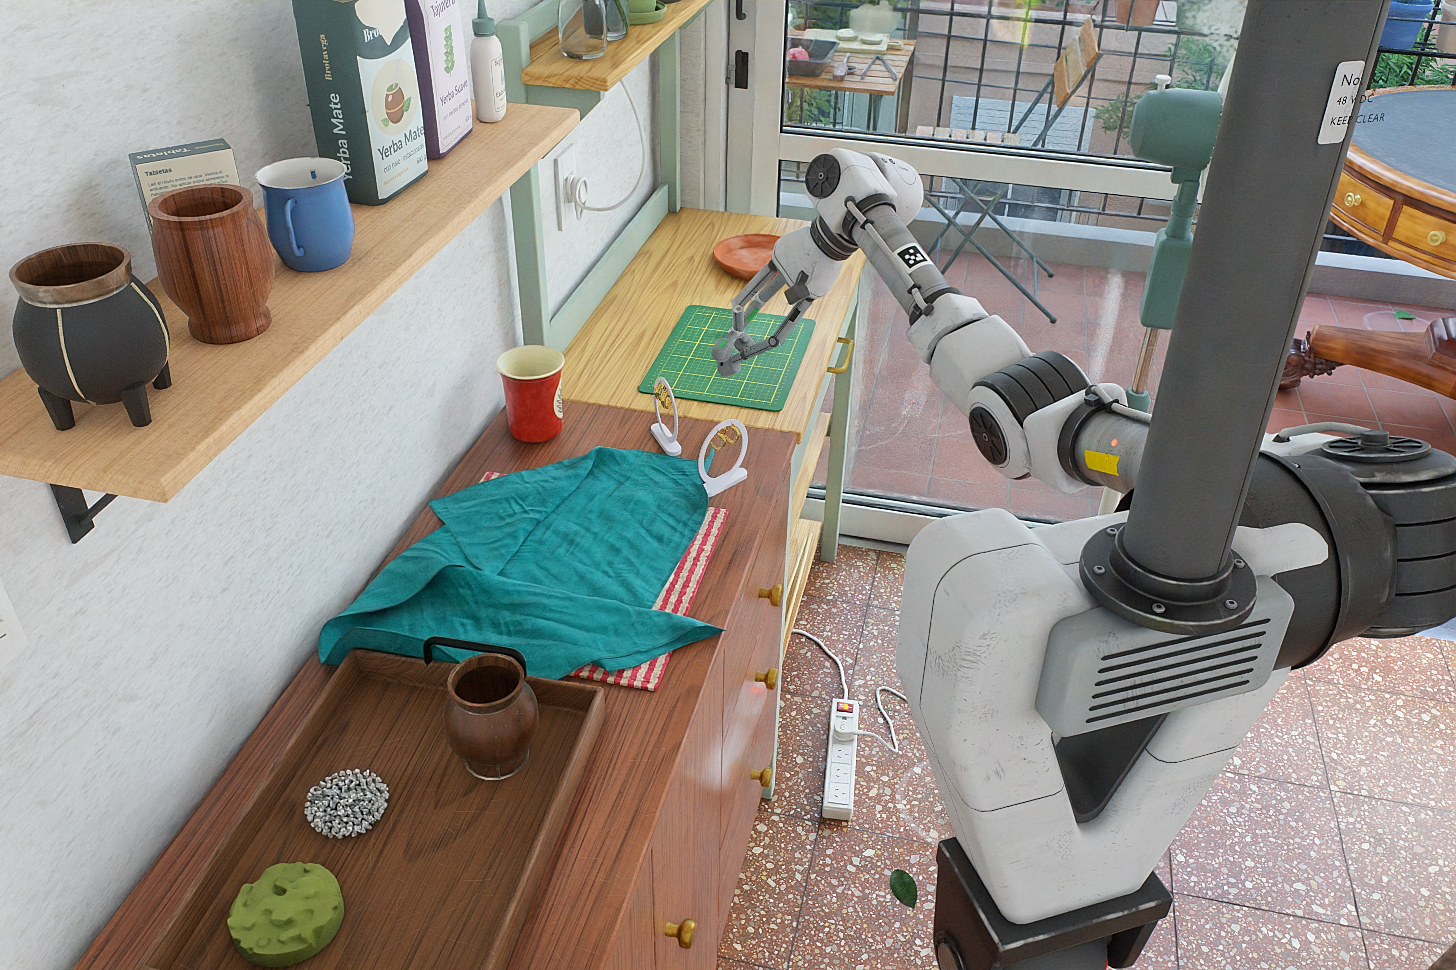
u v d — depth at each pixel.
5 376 0.809
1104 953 0.815
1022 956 0.749
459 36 1.168
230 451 1.079
